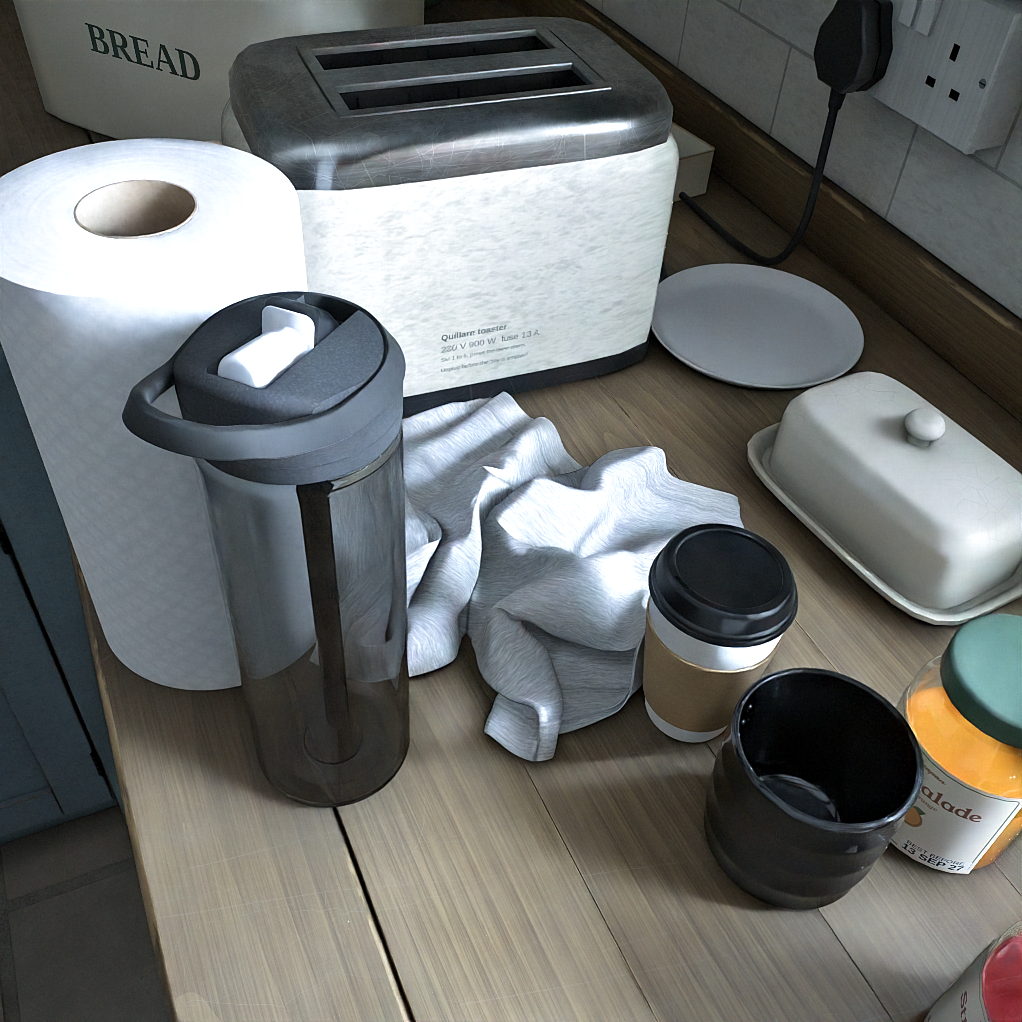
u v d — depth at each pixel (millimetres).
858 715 442
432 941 431
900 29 682
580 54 633
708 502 629
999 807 417
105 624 506
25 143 923
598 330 678
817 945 438
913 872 464
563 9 1129
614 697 514
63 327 362
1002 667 410
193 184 411
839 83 711
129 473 409
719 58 918
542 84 624
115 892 1377
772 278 806
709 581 441
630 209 622
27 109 972
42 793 1271
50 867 1397
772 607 431
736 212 901
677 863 461
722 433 681
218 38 807
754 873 427
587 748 502
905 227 768
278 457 291
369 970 421
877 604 580
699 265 834
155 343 368
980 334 717
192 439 282
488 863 457
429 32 646
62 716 1191
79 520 444
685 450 667
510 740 495
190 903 437
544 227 606
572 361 687
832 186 825
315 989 414
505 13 1225
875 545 576
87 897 1370
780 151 866
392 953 426
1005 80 634
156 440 285
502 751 498
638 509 620
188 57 833
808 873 409
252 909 436
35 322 364
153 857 450
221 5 786
